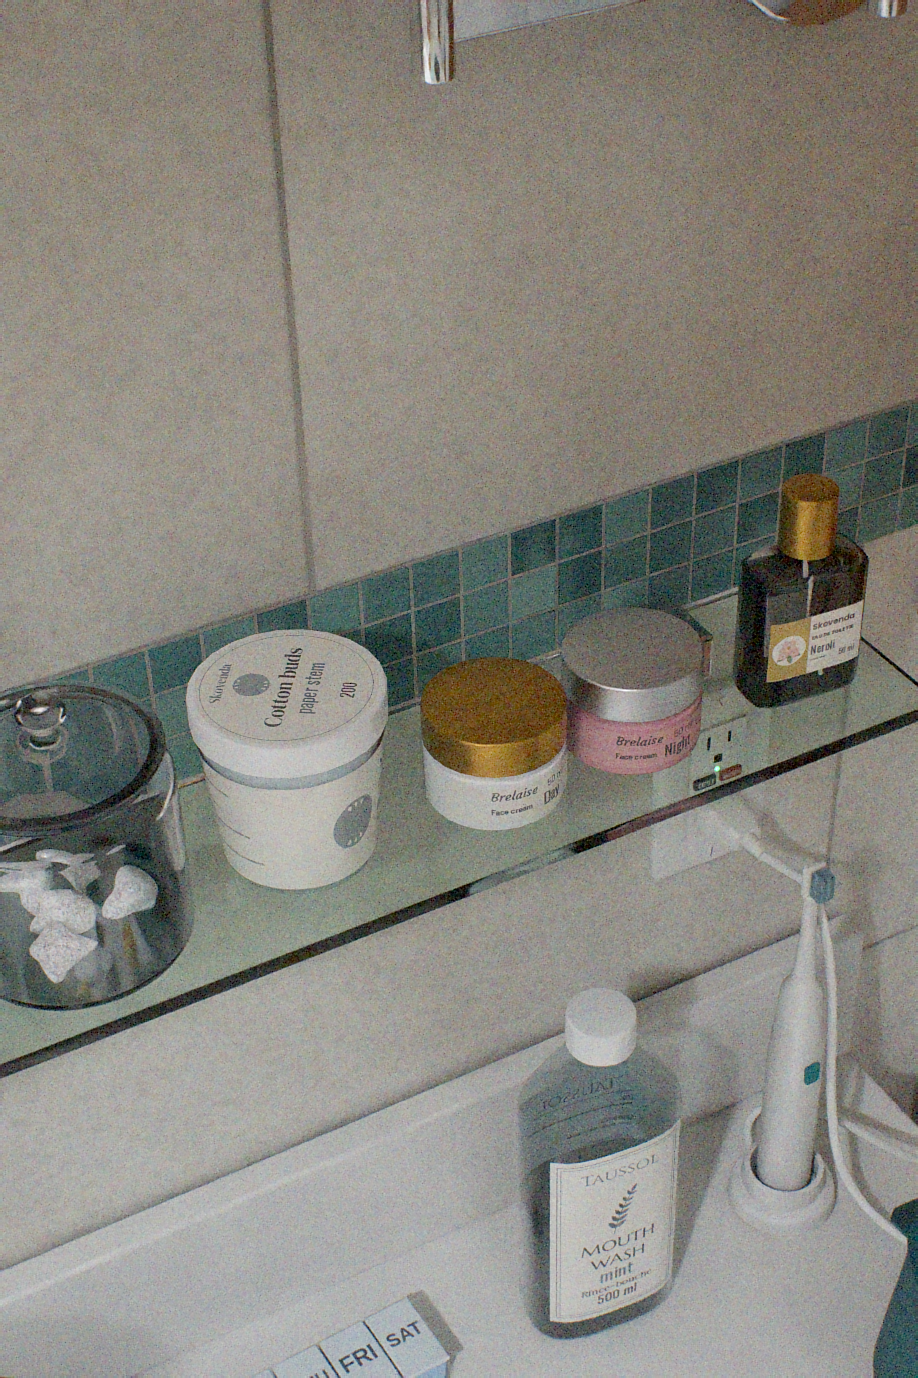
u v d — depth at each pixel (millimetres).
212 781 846
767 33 878
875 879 1238
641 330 930
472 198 851
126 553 862
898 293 994
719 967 1200
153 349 817
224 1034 1041
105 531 851
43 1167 1030
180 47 757
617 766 924
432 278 862
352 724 824
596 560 991
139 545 863
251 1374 1112
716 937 1193
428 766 901
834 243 958
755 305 955
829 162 931
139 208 783
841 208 948
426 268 858
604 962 1156
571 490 961
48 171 758
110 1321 1078
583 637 929
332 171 814
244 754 817
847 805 1187
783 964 1200
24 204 760
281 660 858
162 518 861
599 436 951
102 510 845
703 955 1196
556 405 930
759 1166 1174
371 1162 1112
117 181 773
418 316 869
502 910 1092
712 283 935
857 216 956
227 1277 1105
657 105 870
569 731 933
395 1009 1093
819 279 965
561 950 1133
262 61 775
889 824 1216
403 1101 1127
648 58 856
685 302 934
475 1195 1172
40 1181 1034
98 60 745
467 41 812
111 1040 1006
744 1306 1138
